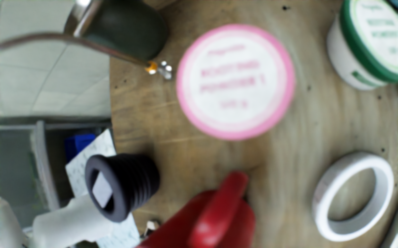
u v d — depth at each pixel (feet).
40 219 0.669
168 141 0.582
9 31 0.446
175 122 0.569
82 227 0.923
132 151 0.671
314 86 0.370
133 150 0.668
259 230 0.429
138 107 0.651
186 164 0.550
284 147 0.411
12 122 2.381
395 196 0.189
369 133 0.284
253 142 0.451
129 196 0.431
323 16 0.334
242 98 0.287
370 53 0.164
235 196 0.254
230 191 0.262
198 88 0.326
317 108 0.368
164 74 0.548
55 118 3.385
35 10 0.475
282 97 0.256
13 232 0.350
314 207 0.330
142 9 0.419
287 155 0.406
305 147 0.383
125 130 0.690
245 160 0.461
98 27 0.338
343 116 0.330
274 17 0.410
